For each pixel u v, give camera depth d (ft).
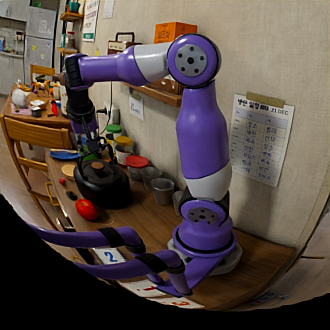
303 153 1.043
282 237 0.929
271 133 1.189
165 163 1.800
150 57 0.823
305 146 1.046
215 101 0.864
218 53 0.829
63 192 0.939
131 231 0.317
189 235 0.663
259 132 1.240
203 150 0.754
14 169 1.807
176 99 1.270
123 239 0.265
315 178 0.954
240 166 1.279
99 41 3.311
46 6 9.760
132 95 2.279
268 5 1.333
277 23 1.280
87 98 1.062
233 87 1.418
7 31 7.061
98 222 0.799
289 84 1.179
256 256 0.761
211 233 0.674
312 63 1.112
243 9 1.449
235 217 1.215
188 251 0.612
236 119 1.360
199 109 0.806
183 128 0.782
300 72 1.148
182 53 0.802
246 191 1.215
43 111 2.974
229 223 0.776
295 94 1.146
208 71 0.801
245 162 1.261
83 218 0.746
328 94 1.026
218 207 0.716
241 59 1.409
